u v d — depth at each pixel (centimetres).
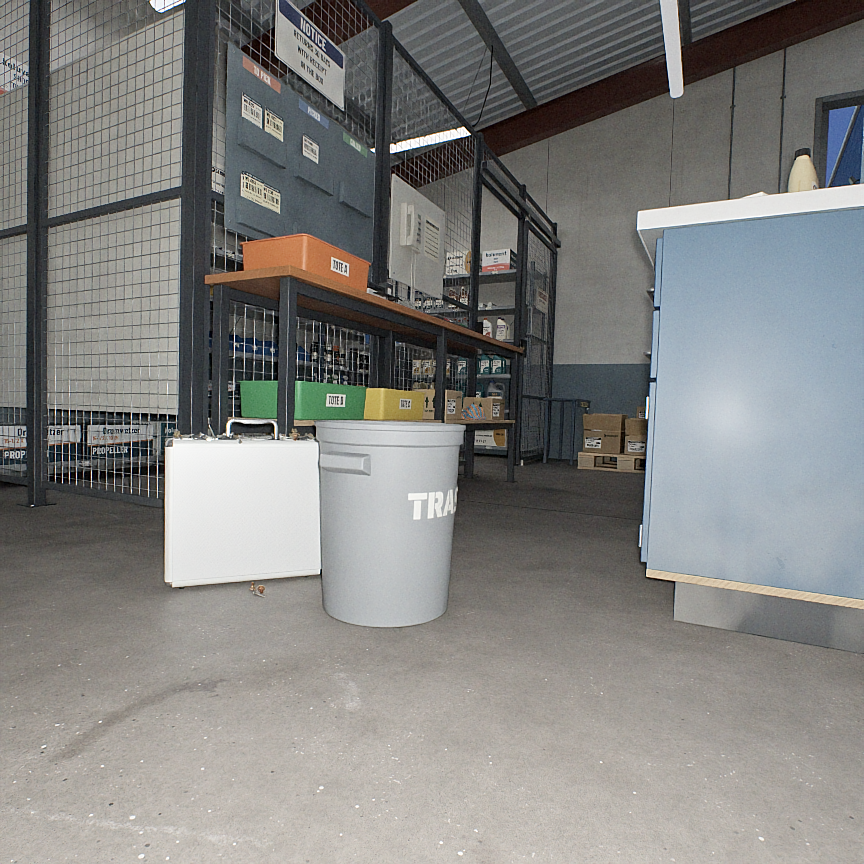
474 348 357.3
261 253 192.3
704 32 517.6
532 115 585.6
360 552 117.0
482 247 628.2
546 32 493.5
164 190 196.1
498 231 618.9
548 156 590.4
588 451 493.7
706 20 502.1
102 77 213.1
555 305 592.1
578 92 560.6
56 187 229.0
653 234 126.8
